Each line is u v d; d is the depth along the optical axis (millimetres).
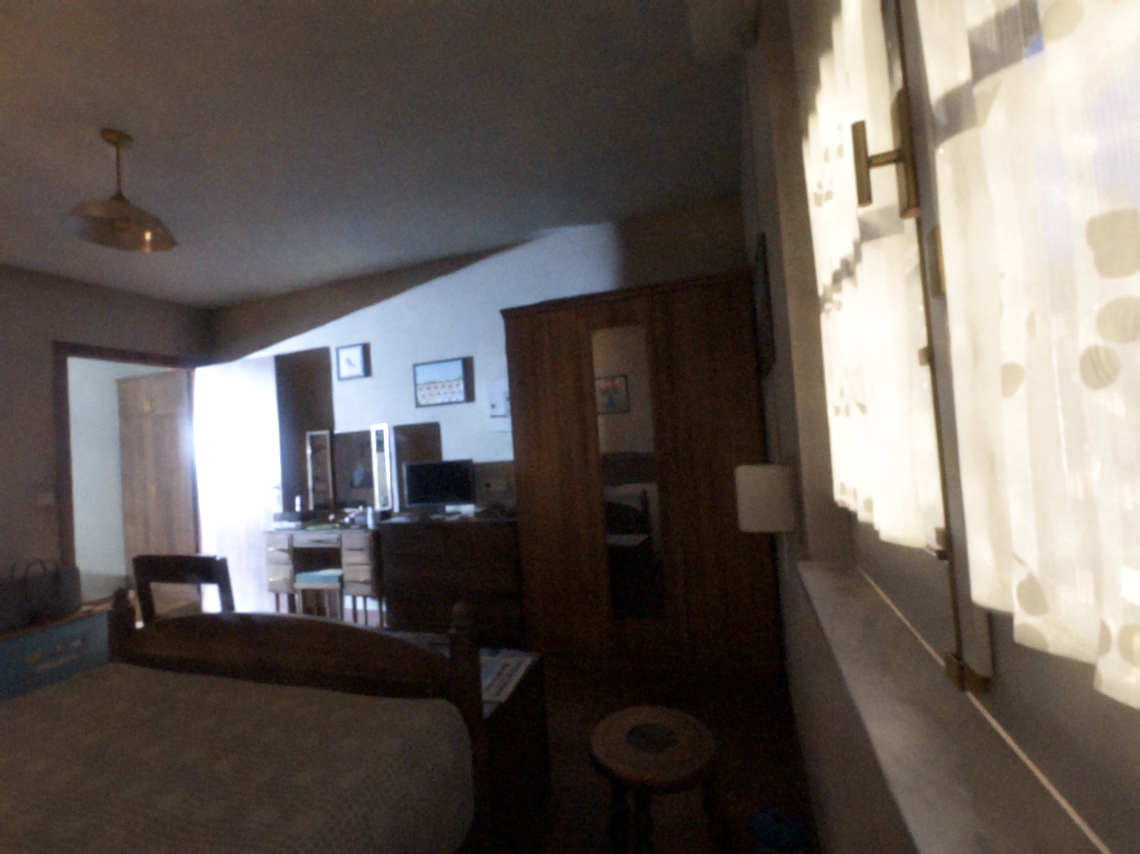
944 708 481
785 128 1059
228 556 3999
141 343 3785
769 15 1071
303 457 3947
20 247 2906
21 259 3063
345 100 1902
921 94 453
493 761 1366
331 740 1138
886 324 589
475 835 1235
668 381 2449
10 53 1587
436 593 3271
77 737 1232
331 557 3721
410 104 1949
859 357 685
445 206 2782
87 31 1528
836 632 673
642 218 3072
